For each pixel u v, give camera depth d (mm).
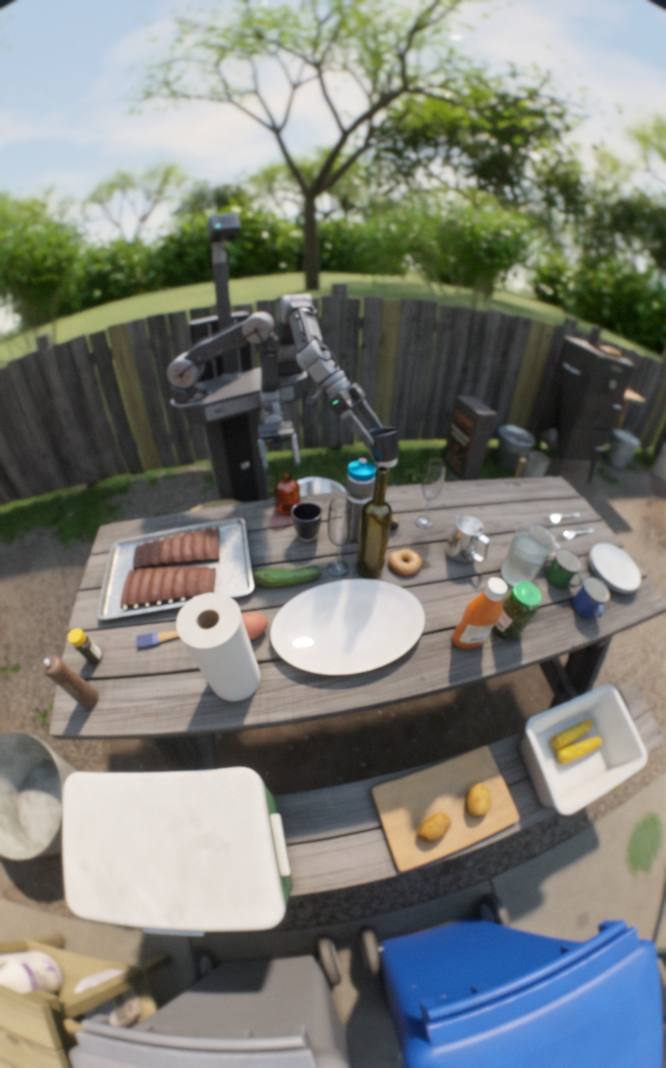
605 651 952
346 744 1344
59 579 1882
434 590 923
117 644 787
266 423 1109
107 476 2501
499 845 1024
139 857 450
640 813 982
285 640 799
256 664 718
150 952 683
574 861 913
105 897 380
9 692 1344
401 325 2138
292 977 564
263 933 808
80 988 317
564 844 973
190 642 548
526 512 1162
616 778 696
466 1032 190
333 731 1379
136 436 2338
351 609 873
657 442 3268
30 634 1597
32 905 681
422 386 2520
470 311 2097
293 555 1000
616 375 1927
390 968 548
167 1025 258
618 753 811
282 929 829
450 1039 184
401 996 382
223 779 573
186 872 445
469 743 1332
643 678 1458
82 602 868
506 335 2259
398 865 695
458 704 1453
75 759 1190
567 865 908
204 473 2618
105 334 1741
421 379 2475
